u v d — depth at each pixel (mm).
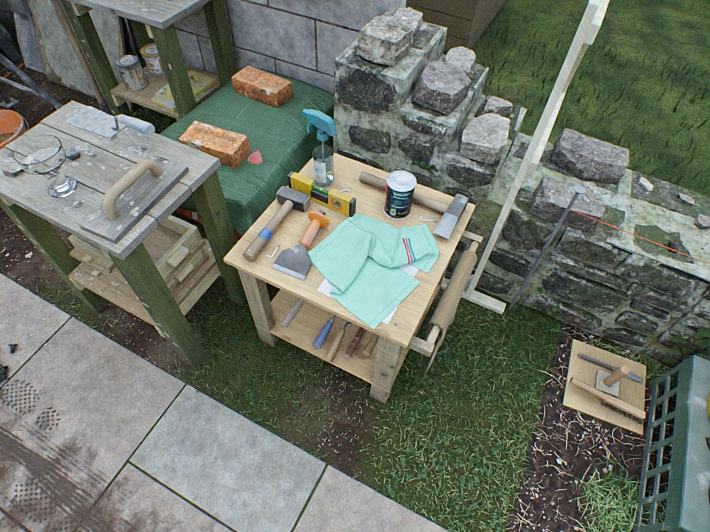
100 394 1511
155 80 2114
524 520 1329
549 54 2996
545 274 1617
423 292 1185
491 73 2816
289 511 1323
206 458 1403
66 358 1582
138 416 1472
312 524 1306
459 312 1757
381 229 1306
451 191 1525
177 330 1377
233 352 1623
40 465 1364
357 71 1362
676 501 1177
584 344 1676
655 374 1597
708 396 1328
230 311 1724
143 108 2471
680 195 1512
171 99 1990
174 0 1675
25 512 1284
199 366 1588
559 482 1396
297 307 1501
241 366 1593
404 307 1155
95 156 1194
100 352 1602
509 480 1388
